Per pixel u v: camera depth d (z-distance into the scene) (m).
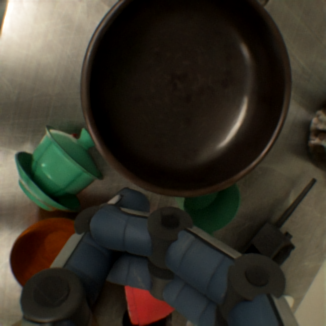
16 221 0.369
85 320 0.090
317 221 0.502
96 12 0.314
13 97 0.321
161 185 0.208
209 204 0.428
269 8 0.359
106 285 0.435
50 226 0.366
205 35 0.218
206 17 0.209
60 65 0.324
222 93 0.239
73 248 0.101
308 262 0.532
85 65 0.166
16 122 0.331
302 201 0.477
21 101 0.325
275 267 0.084
